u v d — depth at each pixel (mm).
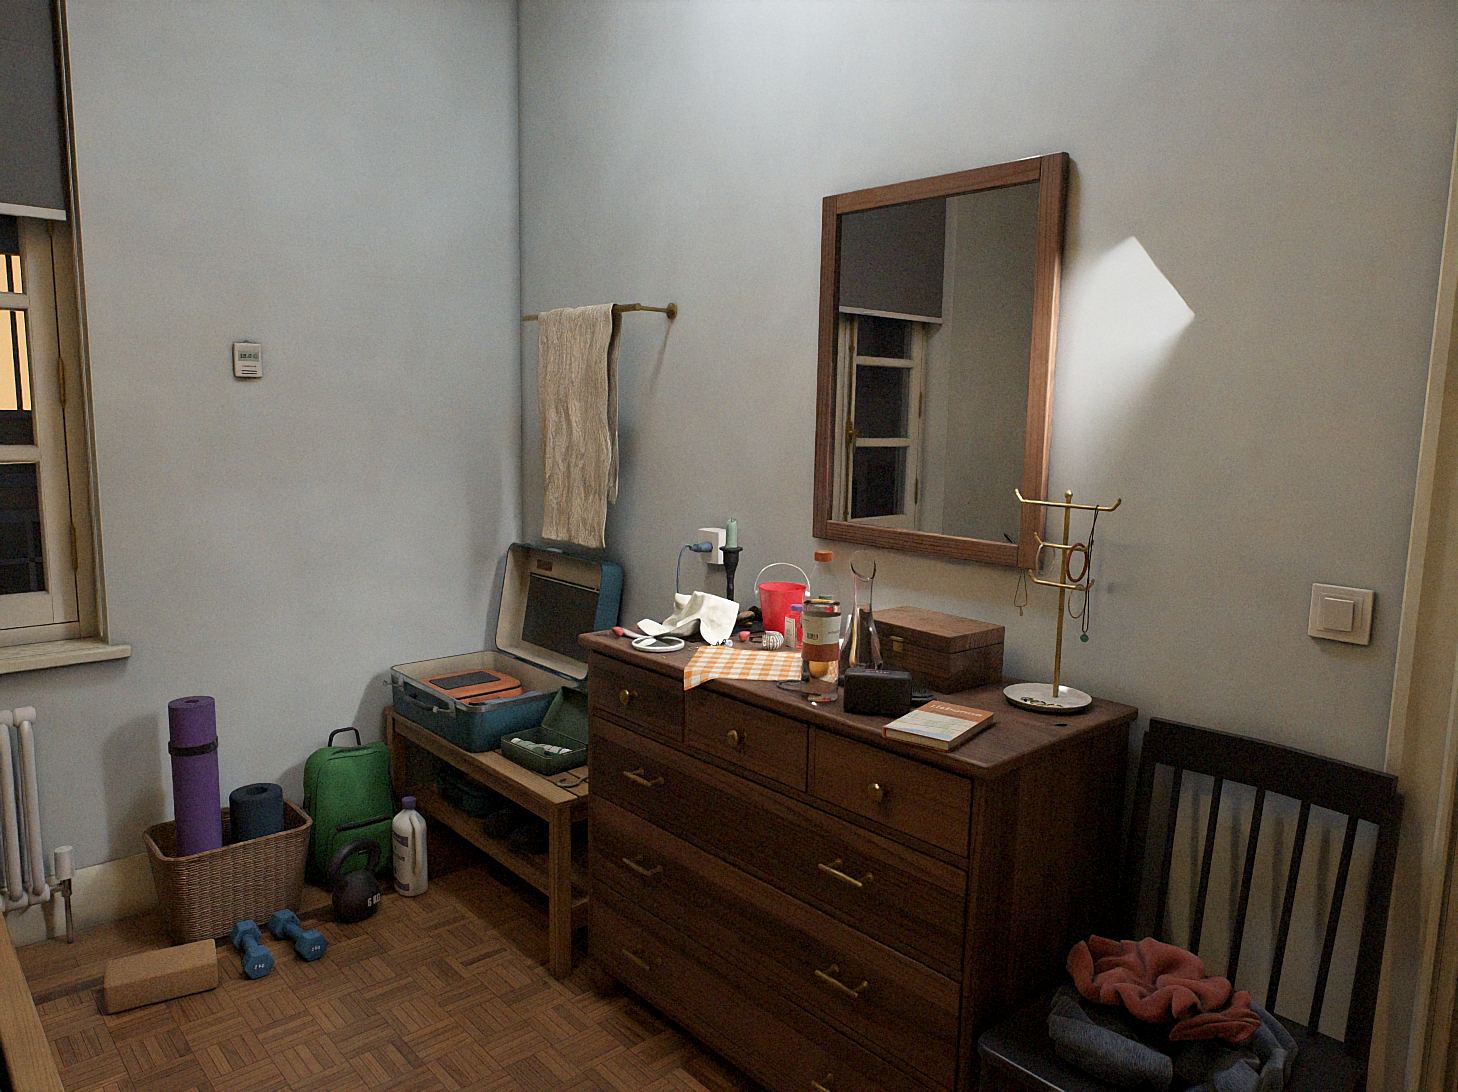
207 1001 2341
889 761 1649
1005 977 1623
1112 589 1850
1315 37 1536
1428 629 1473
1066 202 1858
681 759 2065
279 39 2737
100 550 2617
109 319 2546
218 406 2739
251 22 2686
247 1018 2280
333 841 2830
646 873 2121
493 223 3221
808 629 1780
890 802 1654
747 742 1908
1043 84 1874
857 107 2205
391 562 3122
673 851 2110
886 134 2152
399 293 3041
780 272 2418
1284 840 1660
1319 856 1622
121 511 2613
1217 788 1677
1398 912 1532
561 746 2710
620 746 2227
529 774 2562
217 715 2829
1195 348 1705
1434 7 1422
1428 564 1465
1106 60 1781
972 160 2000
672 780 2094
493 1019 2294
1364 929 1499
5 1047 1399
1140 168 1751
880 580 2261
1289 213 1581
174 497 2692
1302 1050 1512
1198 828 1766
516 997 2380
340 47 2845
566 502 2922
